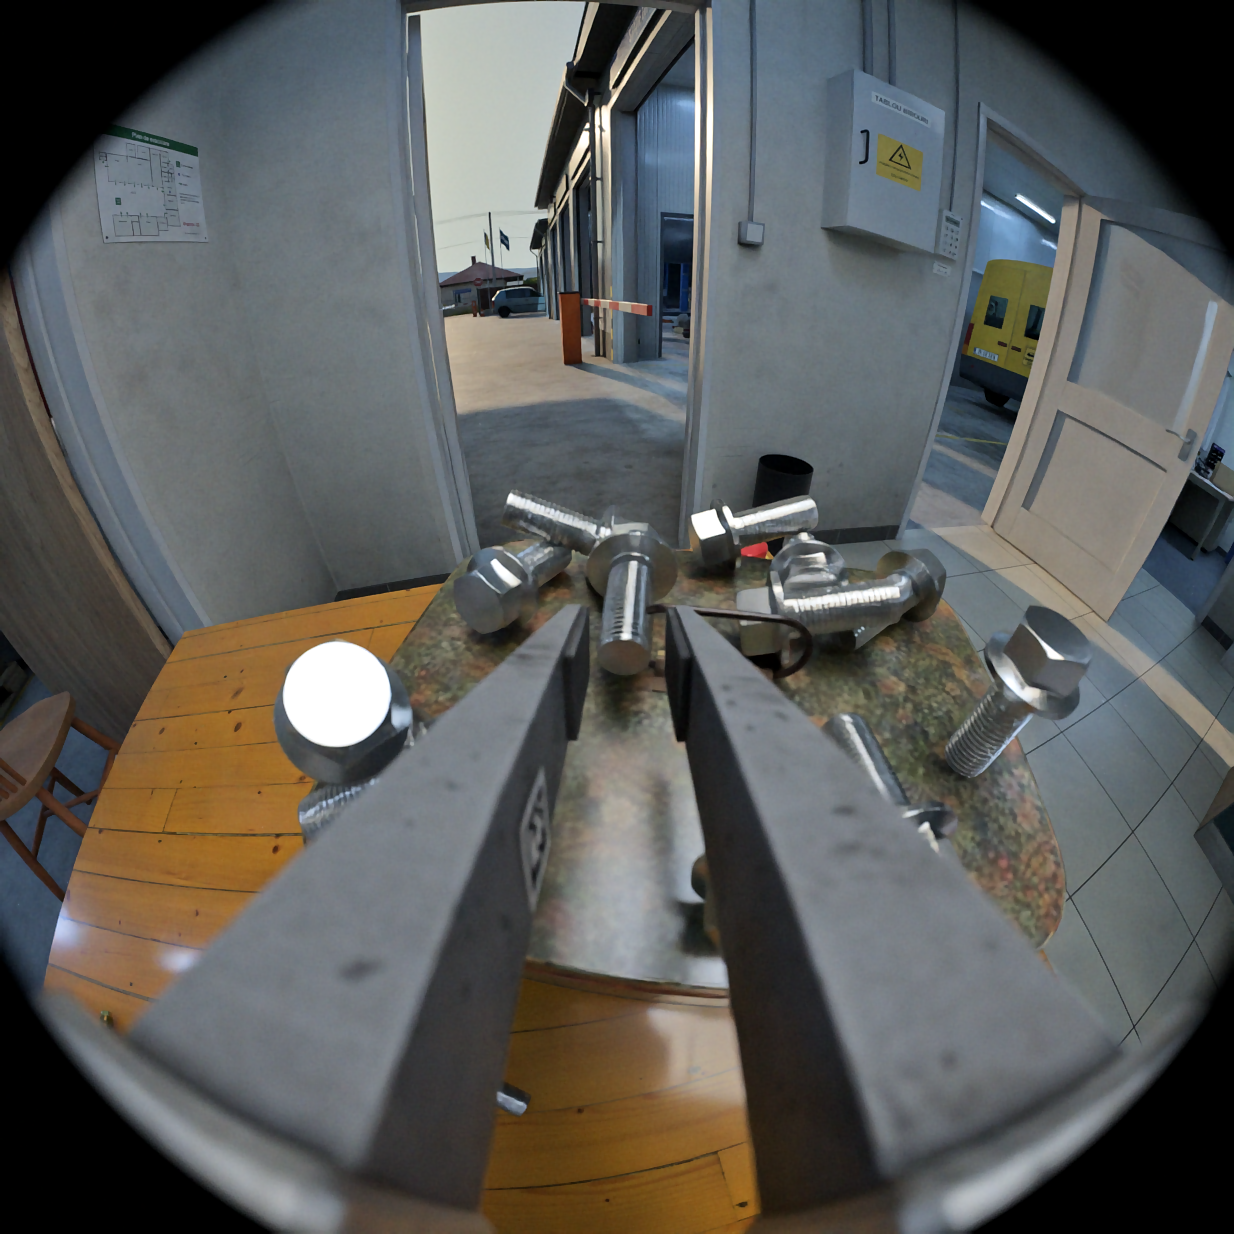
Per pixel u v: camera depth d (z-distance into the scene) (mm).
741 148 877
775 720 51
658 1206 100
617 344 5551
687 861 101
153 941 165
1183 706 1053
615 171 3971
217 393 821
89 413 430
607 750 127
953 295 1241
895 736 126
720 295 1197
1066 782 946
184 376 679
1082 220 929
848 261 1148
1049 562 1818
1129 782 881
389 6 395
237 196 645
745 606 141
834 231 1074
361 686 80
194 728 317
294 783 289
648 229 4906
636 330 5516
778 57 654
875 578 192
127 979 134
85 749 972
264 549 1085
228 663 386
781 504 183
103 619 657
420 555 1585
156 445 620
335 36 414
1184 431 899
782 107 779
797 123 817
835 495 1794
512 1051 169
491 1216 91
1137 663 1286
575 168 5756
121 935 157
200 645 407
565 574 194
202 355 732
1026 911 76
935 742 123
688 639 83
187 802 258
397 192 811
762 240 1057
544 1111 143
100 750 987
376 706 79
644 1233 87
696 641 81
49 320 285
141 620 694
